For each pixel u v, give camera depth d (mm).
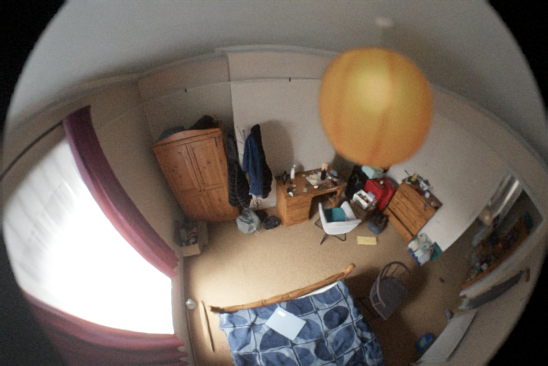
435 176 1962
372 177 2776
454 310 893
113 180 913
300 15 510
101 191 747
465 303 782
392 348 960
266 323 1198
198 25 507
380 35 549
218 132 1849
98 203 704
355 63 419
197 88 1837
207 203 2517
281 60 1648
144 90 1528
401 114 394
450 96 1252
